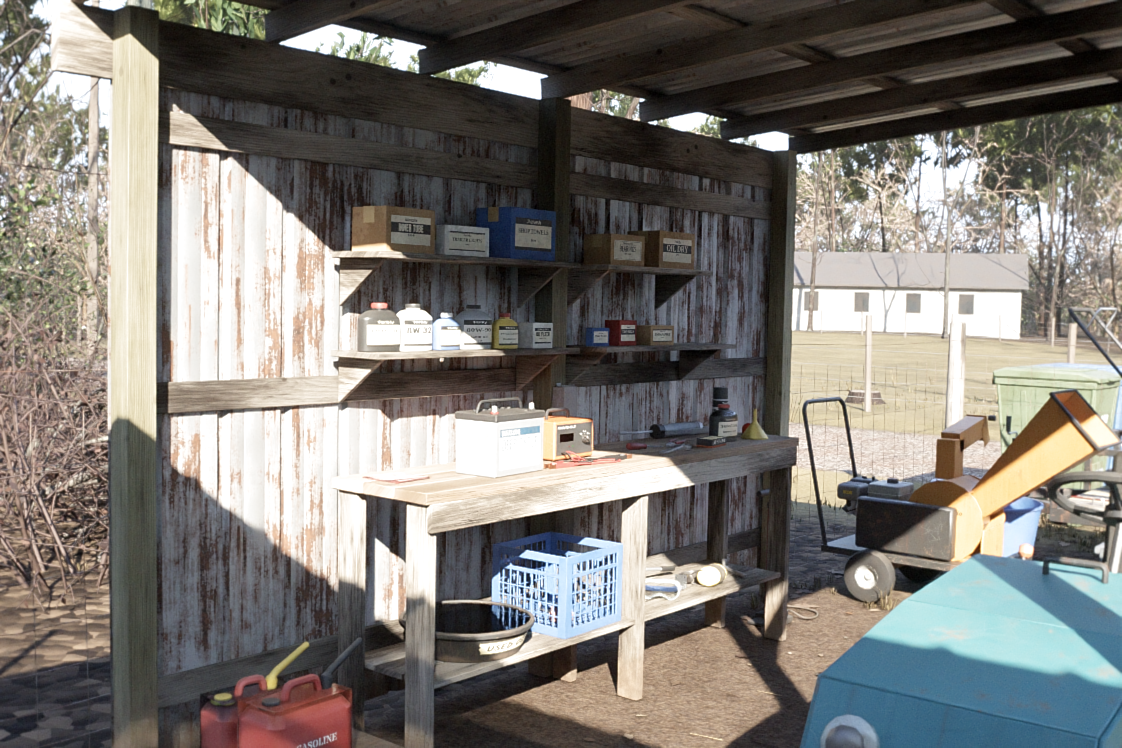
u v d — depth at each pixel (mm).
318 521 3831
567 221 4534
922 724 1945
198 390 3442
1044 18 3927
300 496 3770
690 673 4669
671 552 5348
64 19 3065
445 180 4206
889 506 5832
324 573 3861
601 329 4621
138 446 3205
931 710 1946
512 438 3817
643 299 5116
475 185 4298
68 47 3078
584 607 4391
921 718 1950
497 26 3809
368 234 3701
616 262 4572
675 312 5305
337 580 3926
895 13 3607
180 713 3472
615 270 4576
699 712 4221
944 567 5653
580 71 4402
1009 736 1857
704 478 4557
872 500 5891
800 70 4521
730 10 3836
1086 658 2026
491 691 4401
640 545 4295
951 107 5387
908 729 1955
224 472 3562
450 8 3684
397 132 4022
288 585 3759
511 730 4008
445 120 4139
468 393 4299
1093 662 2009
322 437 3826
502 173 4374
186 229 3405
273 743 3120
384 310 3727
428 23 3832
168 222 3359
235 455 3575
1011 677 1994
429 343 3884
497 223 4144
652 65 4194
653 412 5217
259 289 3610
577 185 4706
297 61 3644
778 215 5831
